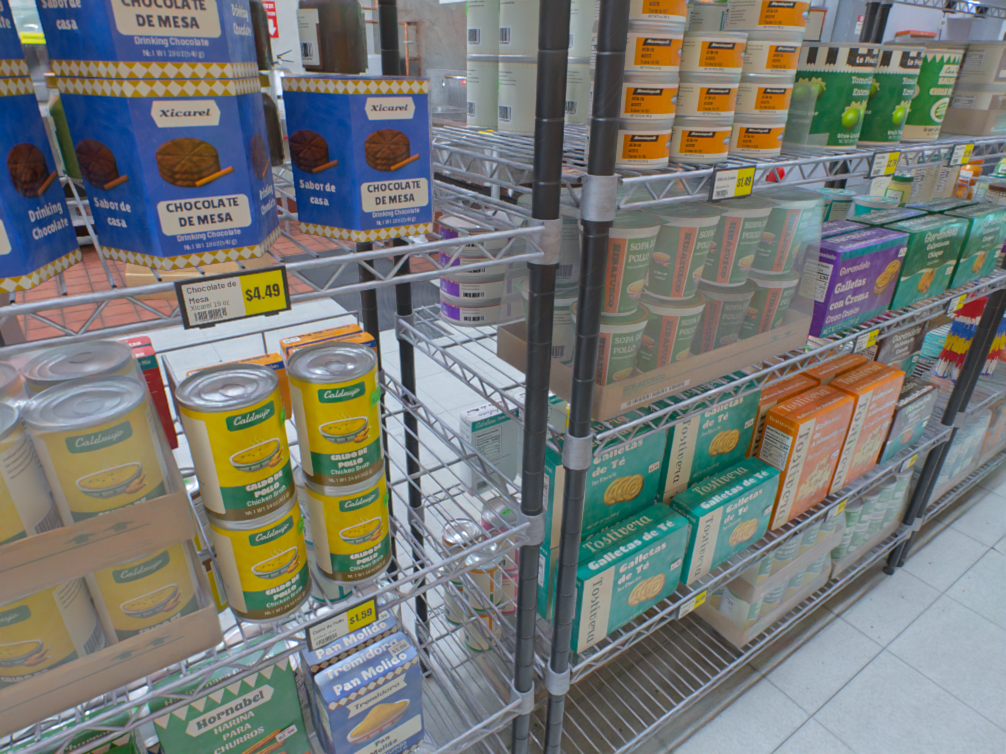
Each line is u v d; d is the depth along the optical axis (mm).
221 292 409
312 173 467
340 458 540
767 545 1100
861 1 4058
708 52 600
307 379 505
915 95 877
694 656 1443
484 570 1026
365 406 534
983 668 1429
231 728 652
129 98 357
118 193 392
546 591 909
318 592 957
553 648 842
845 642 1487
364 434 543
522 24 778
